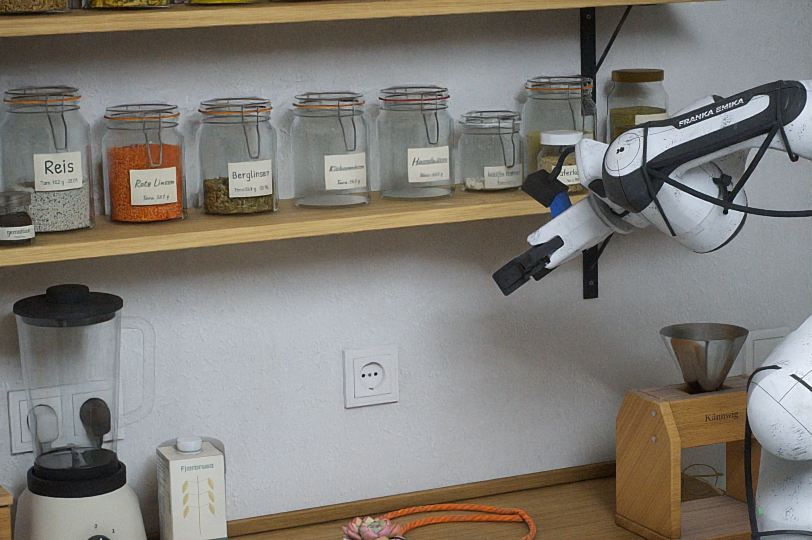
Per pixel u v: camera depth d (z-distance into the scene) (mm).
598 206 2474
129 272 2772
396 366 2955
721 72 3132
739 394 2812
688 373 2807
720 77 3133
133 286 2778
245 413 2875
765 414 2041
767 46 3161
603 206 2484
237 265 2838
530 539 2824
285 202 2816
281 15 2588
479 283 3005
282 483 2915
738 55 3141
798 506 2124
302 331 2894
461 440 3029
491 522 2918
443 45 2925
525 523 2910
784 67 3180
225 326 2843
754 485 2896
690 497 3015
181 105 2770
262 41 2807
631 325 3128
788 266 3237
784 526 2128
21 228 2496
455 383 3011
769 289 3228
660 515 2782
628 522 2860
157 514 2840
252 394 2875
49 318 2544
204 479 2590
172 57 2755
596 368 3112
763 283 3222
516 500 3022
